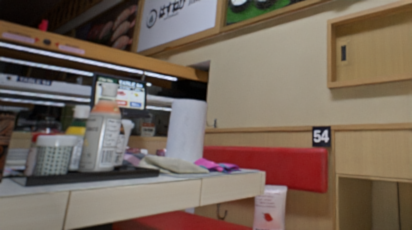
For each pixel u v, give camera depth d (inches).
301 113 55.04
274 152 53.28
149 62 70.36
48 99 63.04
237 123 64.45
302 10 60.09
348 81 49.31
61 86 54.38
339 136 48.75
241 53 68.39
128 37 105.07
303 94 55.65
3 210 17.59
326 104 52.28
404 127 42.75
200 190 28.46
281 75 59.83
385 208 54.82
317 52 55.74
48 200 19.30
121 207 22.73
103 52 62.53
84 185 22.27
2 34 50.17
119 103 56.35
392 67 47.12
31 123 155.00
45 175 21.89
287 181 50.40
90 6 135.48
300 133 53.40
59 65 71.33
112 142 26.33
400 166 42.22
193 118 40.80
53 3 174.69
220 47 73.49
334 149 48.64
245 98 64.58
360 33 51.75
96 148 25.35
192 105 41.06
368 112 47.41
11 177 24.86
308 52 56.99
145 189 24.33
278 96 59.16
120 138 29.54
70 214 20.14
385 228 54.12
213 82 72.28
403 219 52.67
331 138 49.54
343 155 47.66
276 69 60.97
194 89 321.77
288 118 56.57
